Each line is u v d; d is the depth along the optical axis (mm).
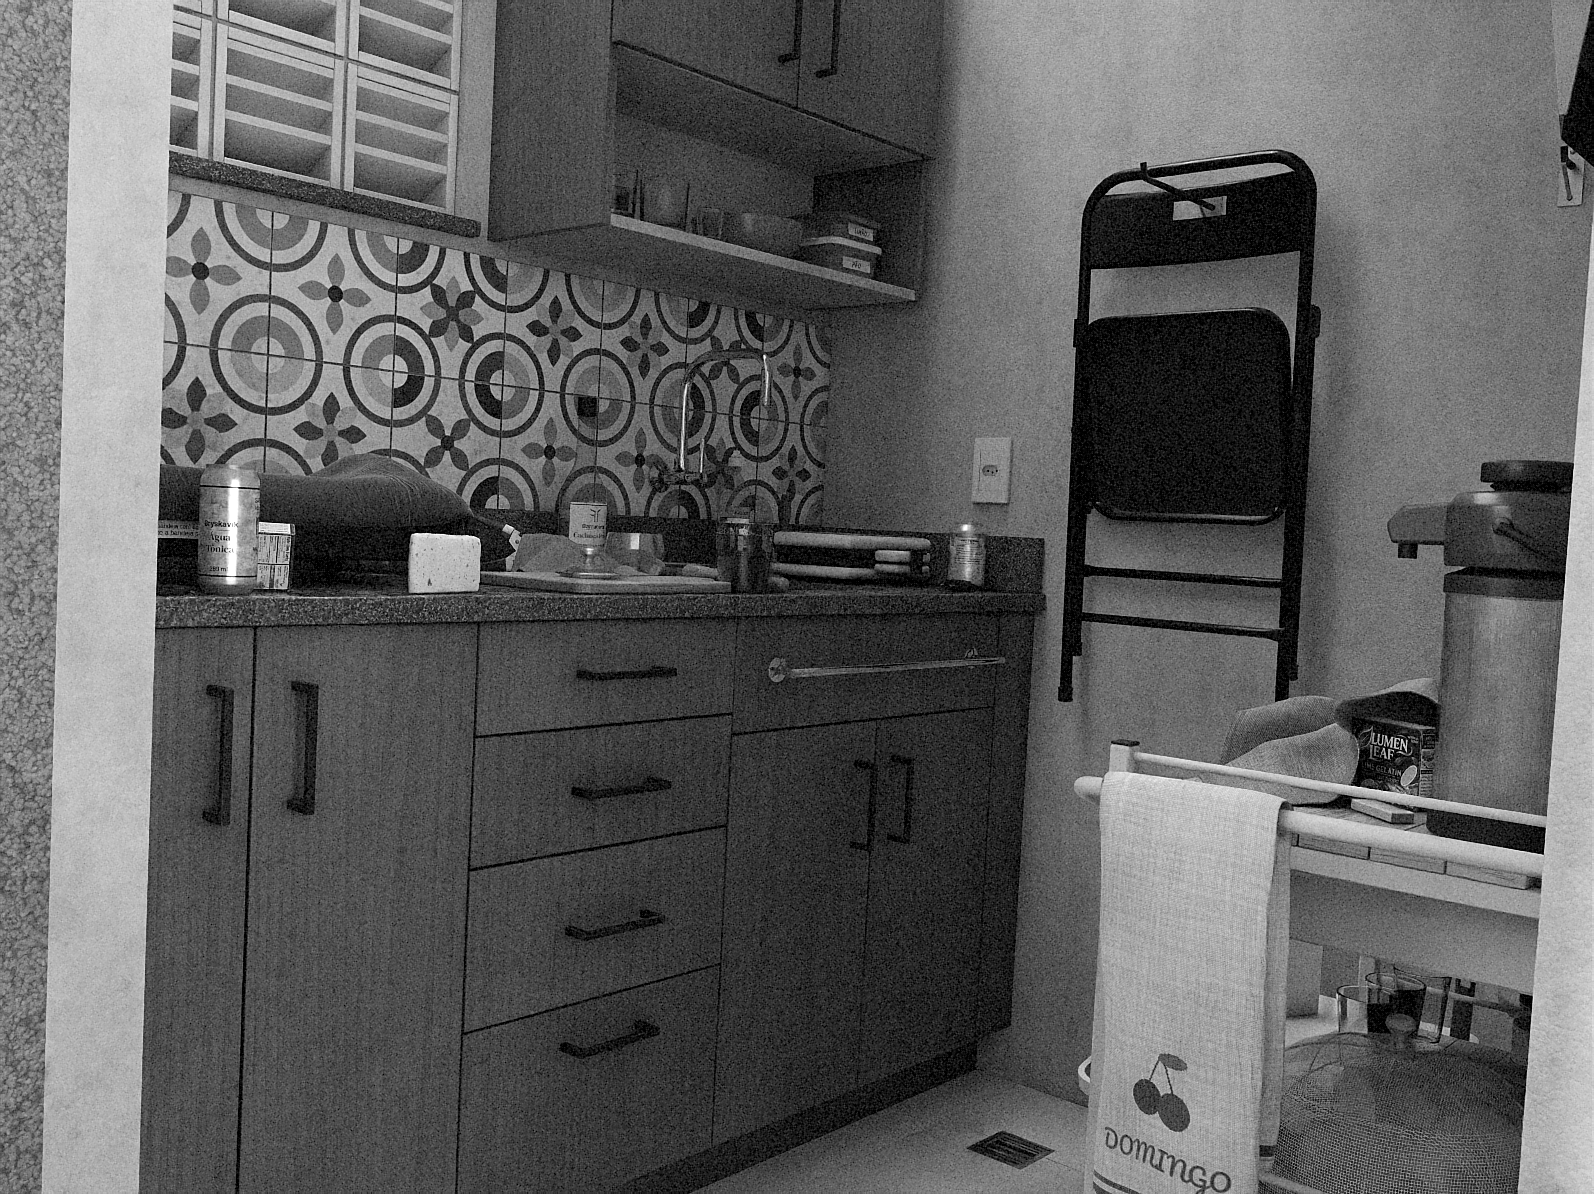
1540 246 2059
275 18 2090
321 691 1563
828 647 2192
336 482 1711
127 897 919
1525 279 2073
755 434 2790
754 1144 2252
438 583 1683
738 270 2466
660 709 1940
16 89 838
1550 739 1089
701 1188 2169
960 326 2730
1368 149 2221
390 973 1654
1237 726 1535
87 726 893
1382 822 1200
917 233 2687
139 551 909
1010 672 2570
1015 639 2575
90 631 890
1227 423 2330
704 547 2692
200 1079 1492
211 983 1493
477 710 1718
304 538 1688
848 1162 2283
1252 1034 1073
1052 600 2597
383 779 1629
